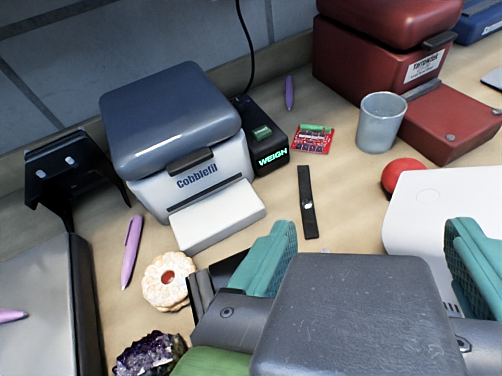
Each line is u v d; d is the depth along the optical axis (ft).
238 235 1.262
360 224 1.204
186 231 1.209
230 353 0.232
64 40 1.352
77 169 1.221
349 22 1.411
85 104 1.592
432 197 0.721
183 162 1.066
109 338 1.071
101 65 1.498
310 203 1.270
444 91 1.428
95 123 1.626
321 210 1.276
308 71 2.001
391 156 1.407
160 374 0.828
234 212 1.232
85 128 1.618
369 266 0.195
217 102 1.130
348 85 1.641
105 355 1.035
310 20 1.901
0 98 1.391
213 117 1.079
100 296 1.183
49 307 1.016
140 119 1.139
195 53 1.689
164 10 1.462
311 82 1.911
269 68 1.929
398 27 1.177
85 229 1.420
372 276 0.184
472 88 1.626
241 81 1.894
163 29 1.520
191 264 1.115
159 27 1.505
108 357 1.030
